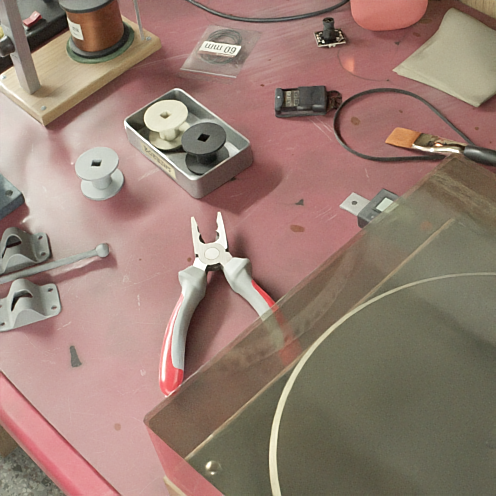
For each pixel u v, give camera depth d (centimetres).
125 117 104.2
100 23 105.8
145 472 76.3
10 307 86.5
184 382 82.0
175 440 78.3
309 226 93.6
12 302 87.6
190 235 92.9
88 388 81.5
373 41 112.2
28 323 85.9
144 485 75.5
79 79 106.5
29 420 79.2
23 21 112.1
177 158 99.6
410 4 110.6
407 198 95.9
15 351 83.9
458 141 101.1
